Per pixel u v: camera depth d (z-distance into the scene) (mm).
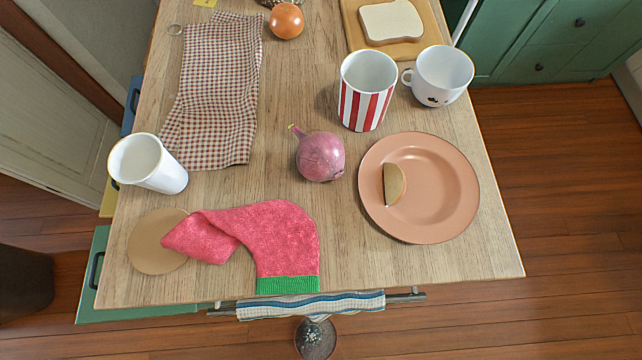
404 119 495
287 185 446
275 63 539
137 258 395
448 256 408
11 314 1078
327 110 500
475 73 1521
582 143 1535
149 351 1143
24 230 1319
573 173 1466
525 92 1660
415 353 1153
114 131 1397
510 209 1389
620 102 1642
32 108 1001
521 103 1630
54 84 1094
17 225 1327
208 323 1184
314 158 391
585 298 1240
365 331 1180
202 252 378
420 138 462
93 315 744
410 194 437
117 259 400
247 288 388
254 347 1153
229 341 1160
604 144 1534
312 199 437
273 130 483
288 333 1174
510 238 419
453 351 1157
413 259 405
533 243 1327
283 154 466
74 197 1188
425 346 1162
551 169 1478
